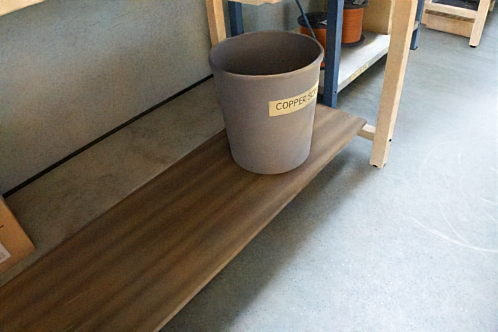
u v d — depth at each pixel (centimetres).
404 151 109.1
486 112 122.4
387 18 142.2
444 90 135.8
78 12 87.4
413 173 101.3
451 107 126.2
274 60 91.2
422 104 129.0
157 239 74.0
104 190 87.0
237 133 81.7
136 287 65.4
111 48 98.6
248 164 86.9
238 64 89.7
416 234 84.8
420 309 70.2
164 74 116.7
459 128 116.2
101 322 60.3
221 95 78.1
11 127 85.2
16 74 81.5
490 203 90.0
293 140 81.3
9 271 69.7
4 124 83.6
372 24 147.7
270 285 77.7
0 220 64.8
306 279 78.1
